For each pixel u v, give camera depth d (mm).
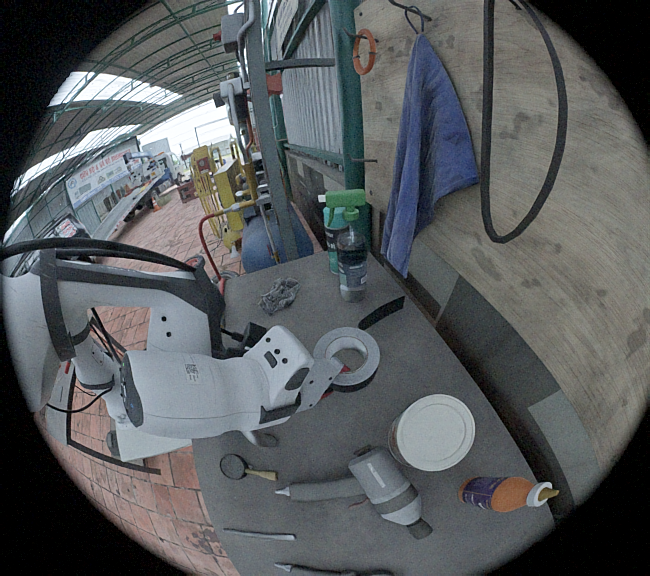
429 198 318
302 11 612
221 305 227
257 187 721
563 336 143
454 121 195
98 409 668
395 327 455
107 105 1486
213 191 2267
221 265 2180
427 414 235
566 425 156
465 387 322
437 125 217
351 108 540
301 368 188
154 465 548
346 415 316
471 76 140
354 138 615
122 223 5831
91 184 4194
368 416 311
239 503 170
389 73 267
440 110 199
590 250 98
